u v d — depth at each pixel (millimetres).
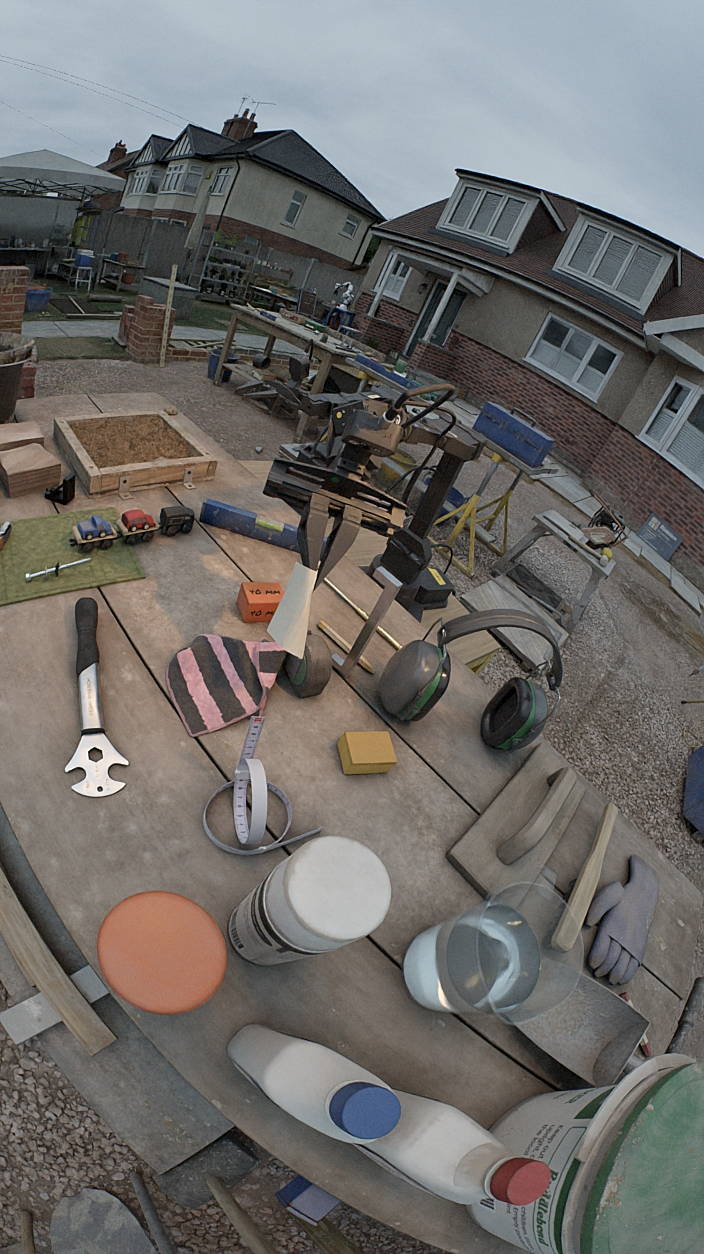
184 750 443
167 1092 472
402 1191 151
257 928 235
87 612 480
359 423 362
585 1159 109
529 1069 272
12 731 366
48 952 559
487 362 8268
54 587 517
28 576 497
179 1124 421
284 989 297
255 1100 207
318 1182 151
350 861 218
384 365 2762
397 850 446
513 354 7832
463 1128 147
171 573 633
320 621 667
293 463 424
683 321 4502
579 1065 269
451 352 8419
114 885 311
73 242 6301
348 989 313
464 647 1022
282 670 582
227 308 8432
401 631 740
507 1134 190
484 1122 219
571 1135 145
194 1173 333
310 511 420
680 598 4884
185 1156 362
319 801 460
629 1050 256
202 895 339
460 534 3182
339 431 493
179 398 3248
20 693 399
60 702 416
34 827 312
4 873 633
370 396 1118
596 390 7051
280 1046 171
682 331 4660
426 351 7882
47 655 448
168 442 860
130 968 137
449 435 666
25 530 564
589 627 2945
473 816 514
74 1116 386
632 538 5837
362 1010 300
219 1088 207
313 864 210
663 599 4446
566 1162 119
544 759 612
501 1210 107
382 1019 297
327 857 216
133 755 413
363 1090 126
